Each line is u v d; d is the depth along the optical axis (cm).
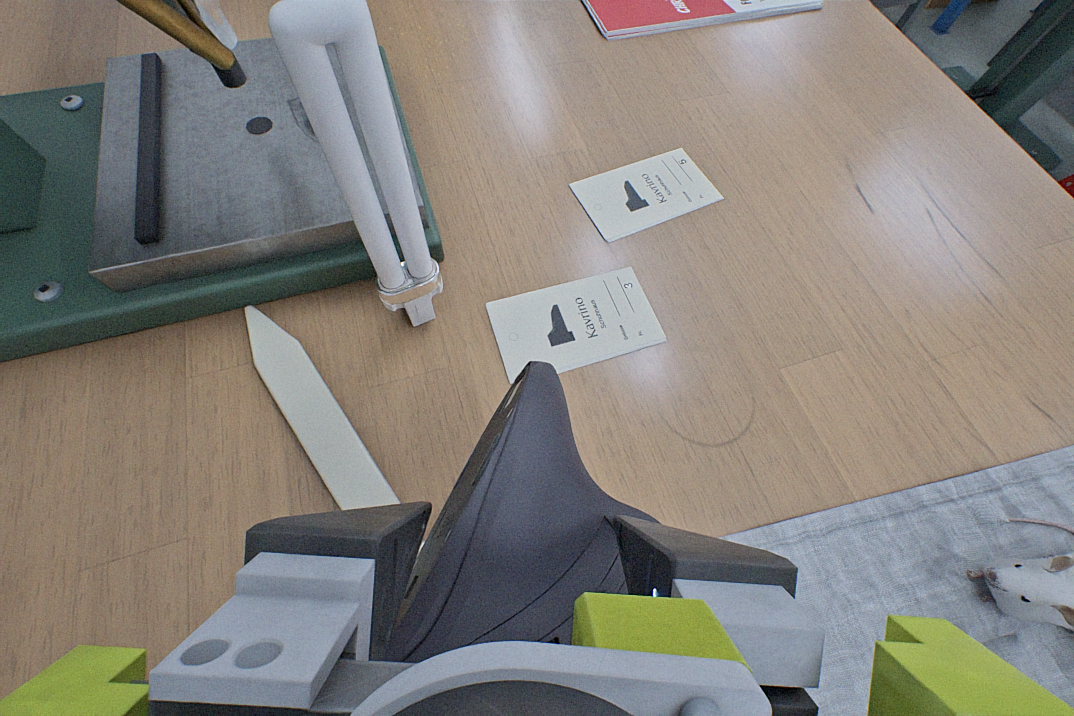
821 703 19.1
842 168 33.0
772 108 35.4
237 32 35.5
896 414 25.0
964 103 37.1
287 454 22.2
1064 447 24.8
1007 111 153.7
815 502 22.7
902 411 25.1
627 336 25.9
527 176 30.9
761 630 8.1
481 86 34.5
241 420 22.8
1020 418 25.4
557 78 35.4
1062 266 30.3
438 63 35.3
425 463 22.4
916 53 39.7
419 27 37.0
